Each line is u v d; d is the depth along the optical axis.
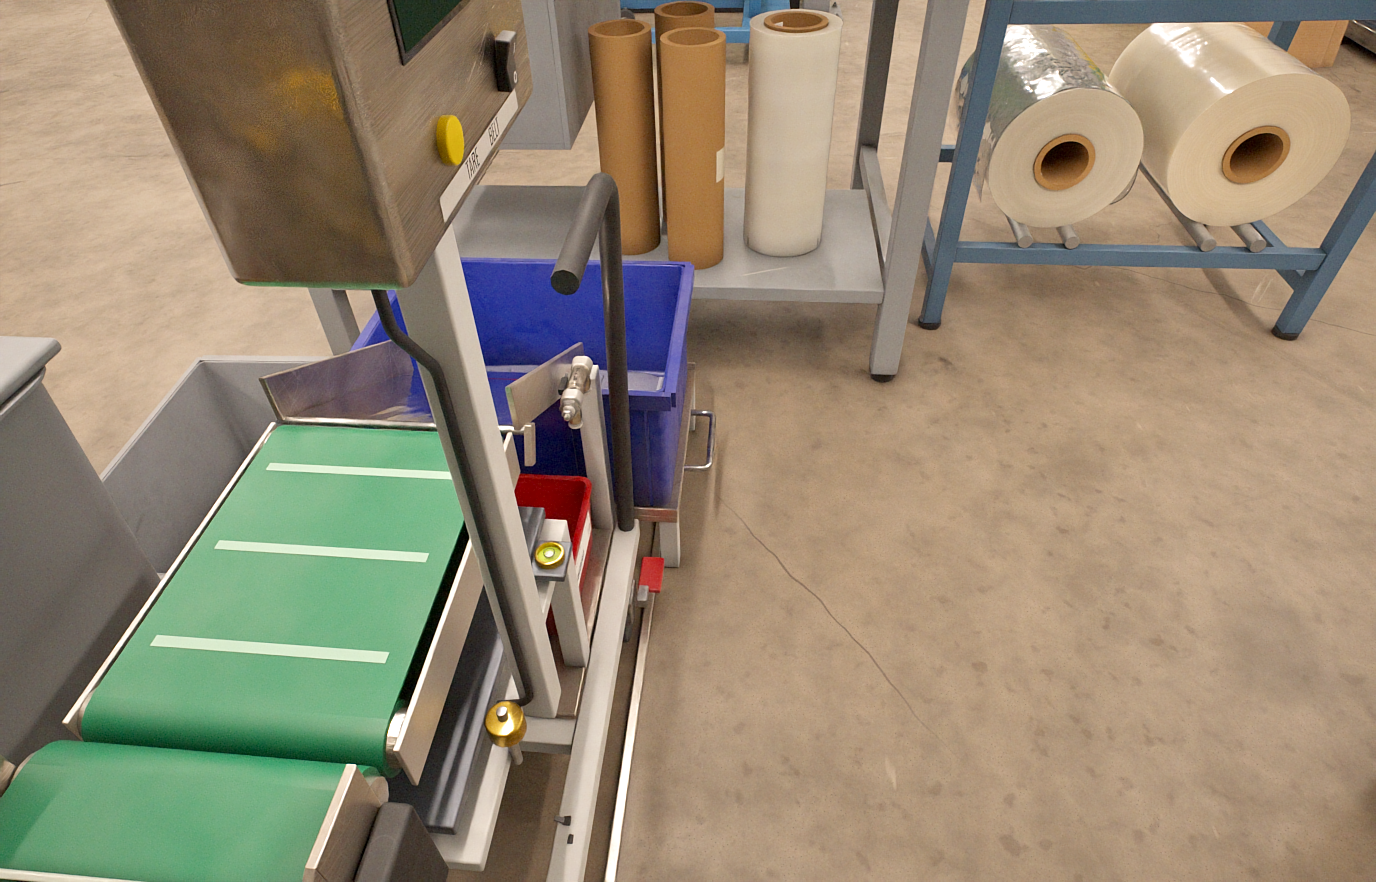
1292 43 2.481
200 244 1.906
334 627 0.528
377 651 0.513
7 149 2.380
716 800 0.899
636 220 1.378
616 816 0.884
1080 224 1.833
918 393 1.410
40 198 2.124
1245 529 1.159
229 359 1.213
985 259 1.446
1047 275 1.678
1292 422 1.322
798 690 0.996
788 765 0.926
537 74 1.175
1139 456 1.276
